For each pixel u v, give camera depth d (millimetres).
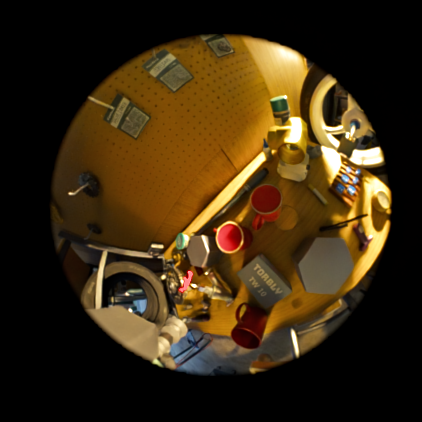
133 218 270
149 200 268
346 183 87
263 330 63
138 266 374
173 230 469
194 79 80
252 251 234
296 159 143
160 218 347
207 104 147
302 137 101
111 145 94
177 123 158
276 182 263
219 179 379
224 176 379
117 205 199
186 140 203
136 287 734
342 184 99
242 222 293
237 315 109
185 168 263
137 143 139
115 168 136
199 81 88
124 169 157
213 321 169
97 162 87
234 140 277
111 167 126
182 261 406
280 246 191
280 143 134
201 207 448
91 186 93
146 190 239
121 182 171
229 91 131
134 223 286
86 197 96
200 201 417
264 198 182
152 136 150
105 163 107
